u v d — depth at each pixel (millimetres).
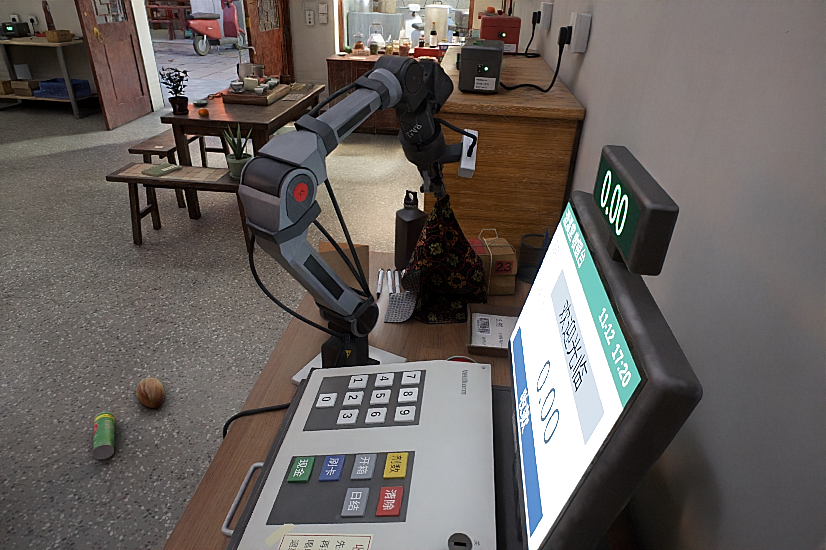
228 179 3142
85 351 2399
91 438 1958
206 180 3111
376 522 524
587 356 413
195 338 2513
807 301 398
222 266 3135
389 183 4505
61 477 1805
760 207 470
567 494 383
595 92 1126
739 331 488
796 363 405
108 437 1890
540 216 1338
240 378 2276
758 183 477
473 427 627
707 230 567
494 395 768
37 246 3275
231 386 2230
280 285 2967
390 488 553
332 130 695
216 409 2110
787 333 418
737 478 472
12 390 2164
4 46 6204
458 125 1249
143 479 1809
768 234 455
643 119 804
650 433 323
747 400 466
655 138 746
